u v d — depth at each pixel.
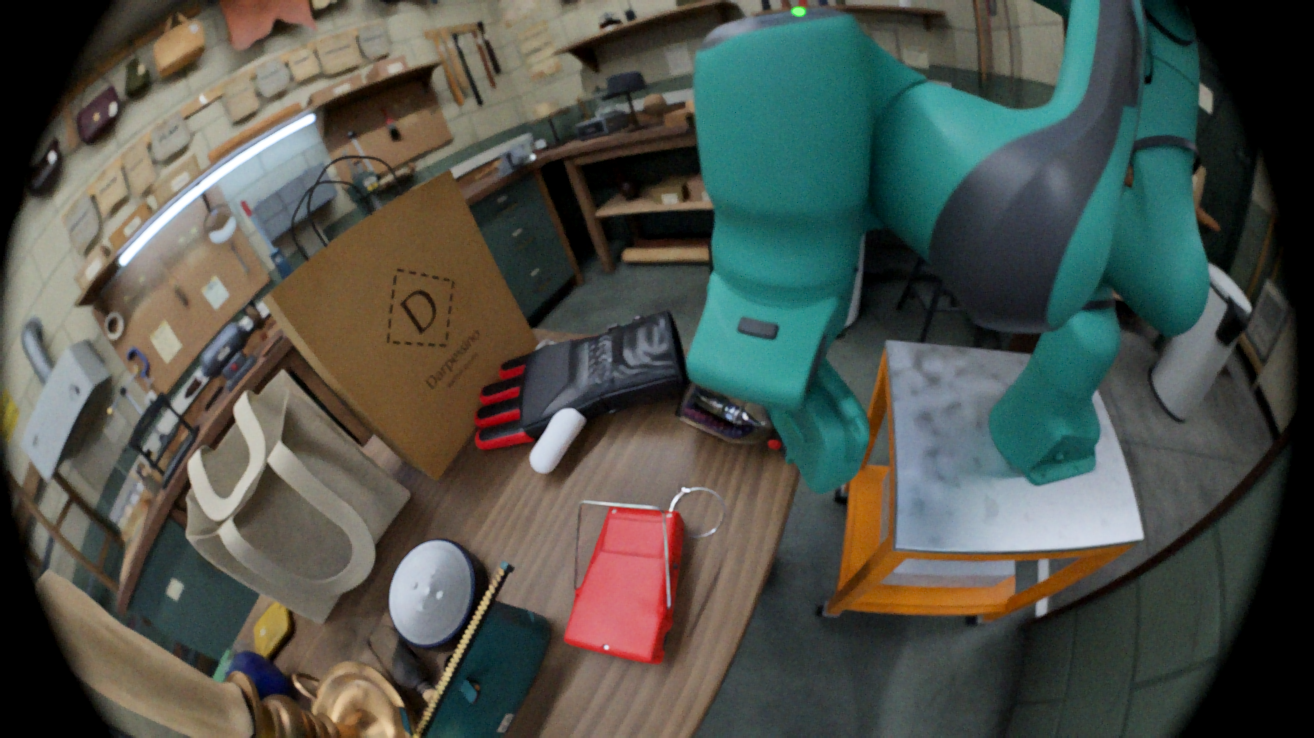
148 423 0.458
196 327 0.812
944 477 0.376
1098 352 0.194
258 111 0.804
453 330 0.436
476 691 0.161
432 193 0.373
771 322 0.182
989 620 0.492
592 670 0.232
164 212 0.495
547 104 1.895
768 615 0.803
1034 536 0.262
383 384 0.352
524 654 0.220
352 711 0.180
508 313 0.521
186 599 0.425
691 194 1.880
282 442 0.263
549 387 0.418
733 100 0.118
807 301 0.177
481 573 0.304
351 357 0.314
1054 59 0.355
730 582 0.266
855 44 0.092
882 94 0.120
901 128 0.119
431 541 0.326
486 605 0.207
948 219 0.106
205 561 0.552
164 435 0.527
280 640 0.241
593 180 2.562
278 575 0.208
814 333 0.172
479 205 1.626
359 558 0.289
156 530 0.380
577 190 2.052
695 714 0.191
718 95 0.121
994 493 0.329
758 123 0.119
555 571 0.308
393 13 1.169
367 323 0.327
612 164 2.288
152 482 0.481
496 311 0.499
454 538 0.355
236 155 0.739
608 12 1.543
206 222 0.757
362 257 0.310
